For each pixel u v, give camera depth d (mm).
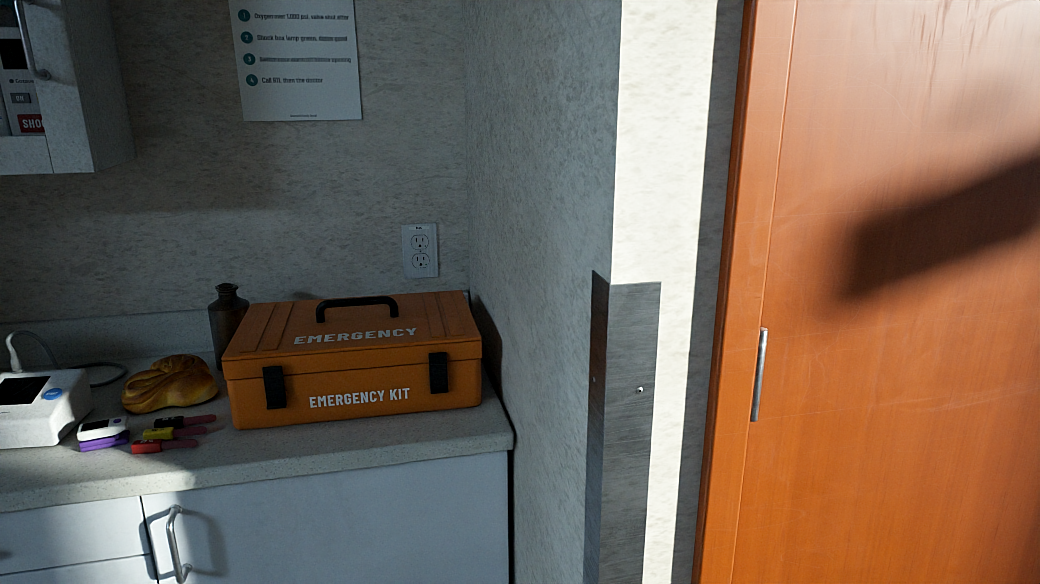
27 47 900
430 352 1022
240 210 1253
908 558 735
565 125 648
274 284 1308
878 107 560
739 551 675
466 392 1055
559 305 716
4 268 1194
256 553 984
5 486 865
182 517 941
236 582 991
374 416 1036
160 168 1202
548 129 709
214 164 1220
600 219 568
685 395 604
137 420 1032
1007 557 772
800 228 578
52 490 864
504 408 1095
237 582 991
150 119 1175
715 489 621
